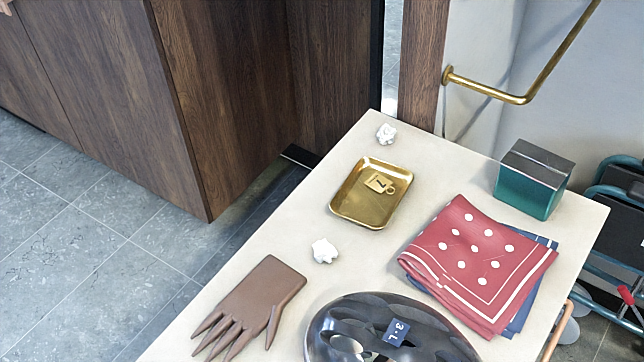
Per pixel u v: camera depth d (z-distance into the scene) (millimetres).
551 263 998
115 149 2097
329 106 2102
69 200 2369
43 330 2008
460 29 1120
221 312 963
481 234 1034
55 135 2348
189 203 2031
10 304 2078
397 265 1023
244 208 2308
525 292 963
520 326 937
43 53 1929
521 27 1485
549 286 986
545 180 1013
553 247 1027
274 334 937
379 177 1143
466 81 1128
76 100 2018
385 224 1057
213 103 1800
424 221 1081
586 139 1586
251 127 2021
